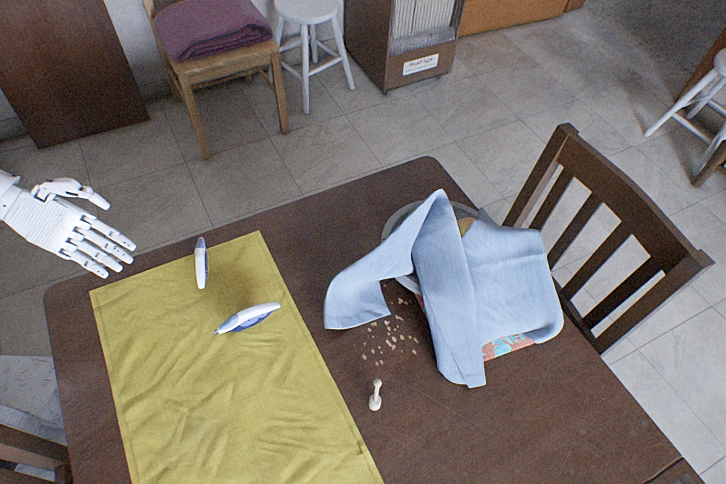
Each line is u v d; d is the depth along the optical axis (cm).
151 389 83.9
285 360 88.0
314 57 263.9
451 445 80.9
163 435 79.6
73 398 82.5
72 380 84.3
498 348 91.2
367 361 88.7
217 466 77.3
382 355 89.5
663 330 181.2
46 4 186.7
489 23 288.8
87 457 77.3
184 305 93.5
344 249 103.0
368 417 82.9
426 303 88.4
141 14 211.9
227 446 79.1
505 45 286.3
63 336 88.9
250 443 79.5
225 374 86.0
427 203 92.1
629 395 87.3
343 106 247.5
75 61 203.8
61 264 185.9
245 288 96.3
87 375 84.9
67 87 208.7
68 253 75.0
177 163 219.3
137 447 78.4
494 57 278.7
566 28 300.3
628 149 238.5
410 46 234.7
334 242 103.9
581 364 90.3
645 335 179.6
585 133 243.9
